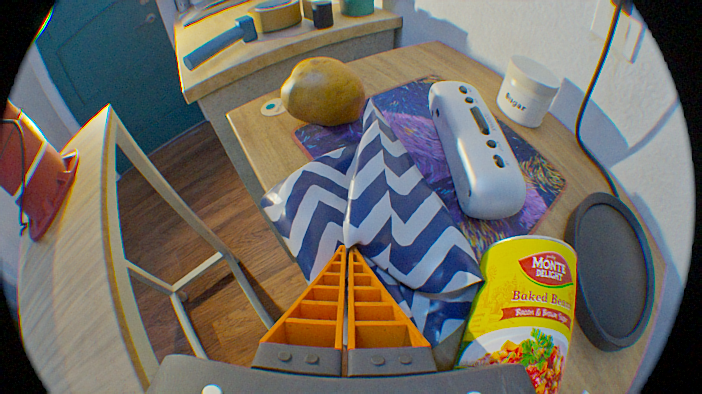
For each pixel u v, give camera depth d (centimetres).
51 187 22.8
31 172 17.7
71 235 20.8
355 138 27.2
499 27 29.5
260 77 41.7
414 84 32.5
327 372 7.0
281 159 26.4
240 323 98.3
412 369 7.0
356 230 16.1
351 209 16.8
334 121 26.5
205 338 94.0
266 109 31.3
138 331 18.2
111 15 73.7
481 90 32.2
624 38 11.2
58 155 25.3
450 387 5.4
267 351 7.7
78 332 14.1
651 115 12.8
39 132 19.3
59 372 10.3
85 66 82.5
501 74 35.0
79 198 24.2
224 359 89.3
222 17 58.6
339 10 48.7
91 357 12.9
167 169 150.4
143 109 135.4
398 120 28.5
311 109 24.7
